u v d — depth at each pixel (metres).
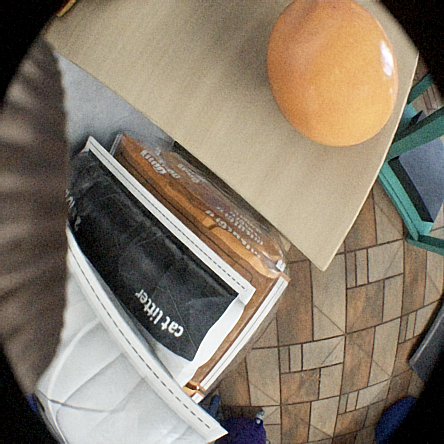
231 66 0.146
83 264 0.187
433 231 0.744
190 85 0.155
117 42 0.174
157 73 0.162
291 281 0.975
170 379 0.170
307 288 0.956
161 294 0.309
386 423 0.741
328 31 0.061
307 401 0.972
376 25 0.055
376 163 0.123
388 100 0.068
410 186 0.614
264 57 0.139
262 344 1.025
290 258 0.971
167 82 0.160
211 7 0.146
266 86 0.140
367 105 0.070
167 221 0.376
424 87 0.466
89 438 0.114
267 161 0.144
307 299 0.958
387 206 0.829
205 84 0.152
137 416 0.147
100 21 0.182
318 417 0.955
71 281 0.188
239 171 0.149
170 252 0.345
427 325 0.757
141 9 0.165
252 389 1.051
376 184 0.841
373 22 0.055
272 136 0.142
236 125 0.148
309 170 0.137
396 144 0.476
